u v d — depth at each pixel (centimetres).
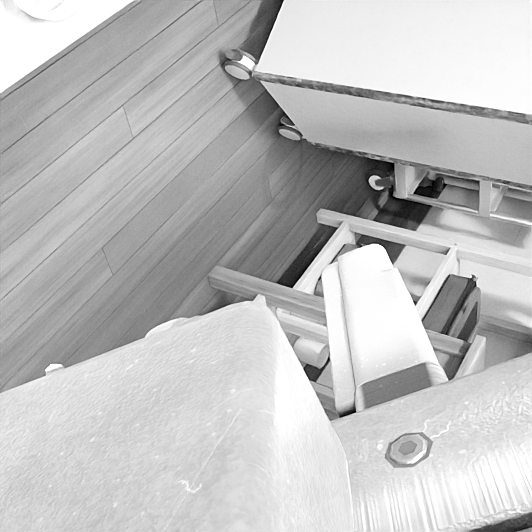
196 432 5.4
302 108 194.2
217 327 6.6
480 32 163.6
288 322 218.3
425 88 164.8
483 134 169.4
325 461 6.5
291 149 228.0
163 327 13.7
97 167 159.3
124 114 162.2
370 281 12.0
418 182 280.1
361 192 281.2
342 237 246.5
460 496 6.8
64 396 6.7
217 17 181.1
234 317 6.6
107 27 151.7
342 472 7.0
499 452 7.0
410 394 8.3
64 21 46.1
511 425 7.2
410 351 10.0
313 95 183.5
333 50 177.0
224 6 182.4
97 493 5.3
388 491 7.2
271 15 200.6
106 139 159.5
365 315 11.1
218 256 208.4
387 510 7.0
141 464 5.3
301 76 178.4
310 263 259.3
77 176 155.0
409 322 10.6
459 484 6.9
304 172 238.8
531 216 288.4
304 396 6.7
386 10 174.6
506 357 241.2
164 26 166.0
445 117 168.2
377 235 244.8
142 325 186.7
